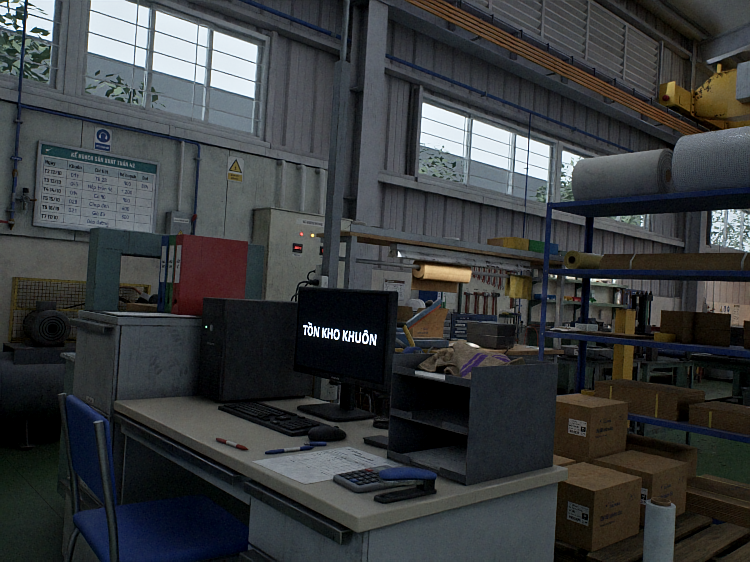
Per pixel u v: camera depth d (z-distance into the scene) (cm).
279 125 622.3
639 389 365.3
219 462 157.0
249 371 225.7
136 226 513.4
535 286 871.1
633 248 1086.4
